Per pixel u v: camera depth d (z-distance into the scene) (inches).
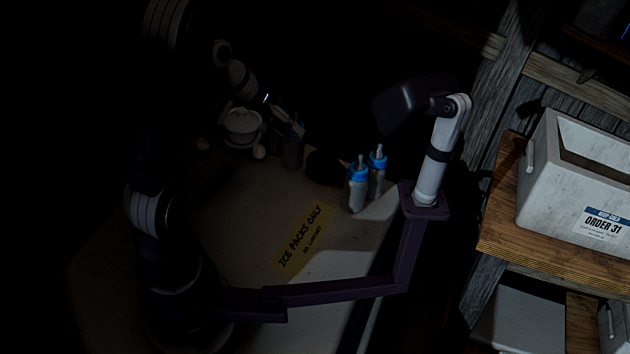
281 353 15.40
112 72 11.70
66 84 7.21
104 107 11.52
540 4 45.02
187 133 23.40
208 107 26.07
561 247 37.15
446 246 63.58
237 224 19.46
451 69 49.50
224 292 12.29
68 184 8.24
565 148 45.04
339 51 45.71
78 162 9.27
